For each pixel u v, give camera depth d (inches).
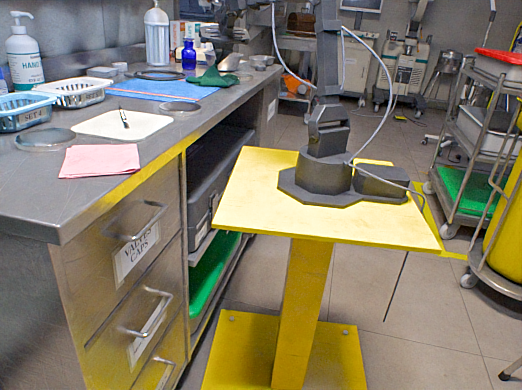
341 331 54.63
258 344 51.41
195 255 38.37
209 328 53.88
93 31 46.55
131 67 52.76
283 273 66.39
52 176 20.46
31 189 18.96
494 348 54.03
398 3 181.42
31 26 37.12
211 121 33.51
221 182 43.34
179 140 27.41
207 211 40.05
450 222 76.95
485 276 59.96
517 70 63.13
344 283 65.18
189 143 29.36
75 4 42.52
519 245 55.51
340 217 28.84
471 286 65.86
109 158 22.86
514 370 47.45
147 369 32.27
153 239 28.88
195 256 38.23
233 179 33.45
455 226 78.62
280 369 43.52
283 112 166.15
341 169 30.42
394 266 70.68
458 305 62.07
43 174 20.59
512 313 61.07
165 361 36.30
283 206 29.70
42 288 18.69
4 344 22.44
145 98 37.02
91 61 46.43
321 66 29.29
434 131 159.40
